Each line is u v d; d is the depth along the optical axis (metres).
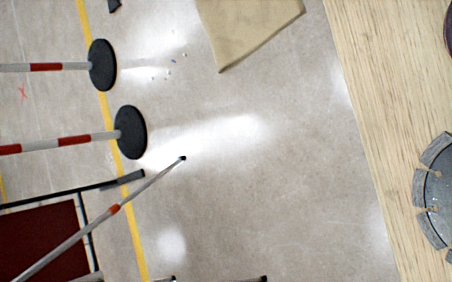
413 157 0.378
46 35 2.940
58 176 3.104
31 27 3.097
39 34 3.017
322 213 1.542
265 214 1.737
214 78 1.841
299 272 1.652
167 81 2.071
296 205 1.620
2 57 3.583
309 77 1.506
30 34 3.125
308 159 1.554
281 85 1.596
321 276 1.582
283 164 1.638
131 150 2.302
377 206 1.389
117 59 2.356
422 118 0.368
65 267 2.192
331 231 1.525
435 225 0.370
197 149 1.981
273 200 1.697
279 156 1.647
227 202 1.885
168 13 2.000
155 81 2.139
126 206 2.491
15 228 2.091
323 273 1.574
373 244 1.417
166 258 2.274
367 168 1.397
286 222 1.665
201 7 1.795
